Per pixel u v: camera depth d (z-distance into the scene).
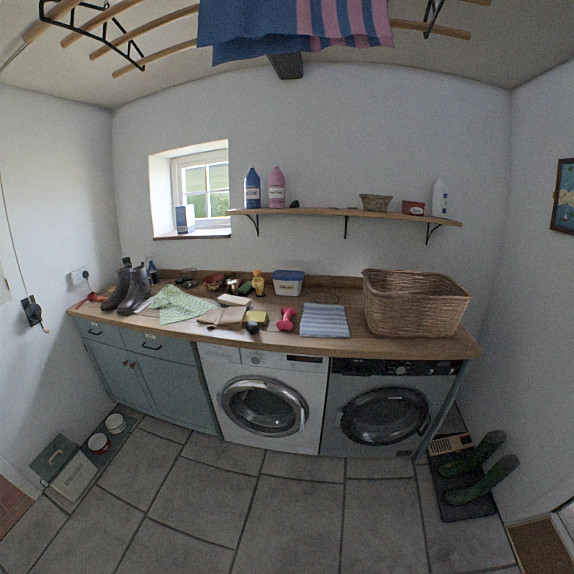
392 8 0.490
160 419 1.472
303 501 0.999
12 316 0.752
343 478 1.127
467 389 1.425
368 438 1.102
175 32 0.603
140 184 1.391
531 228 0.876
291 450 1.284
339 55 0.888
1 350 0.677
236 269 1.516
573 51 0.357
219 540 0.763
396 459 1.199
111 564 0.528
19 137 0.637
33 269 0.877
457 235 1.207
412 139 1.060
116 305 1.136
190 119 1.187
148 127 1.228
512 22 0.373
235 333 0.977
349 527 0.838
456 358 0.813
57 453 0.780
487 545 0.578
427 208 1.189
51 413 0.924
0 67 0.385
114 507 0.794
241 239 1.436
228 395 1.093
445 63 0.765
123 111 1.191
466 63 0.707
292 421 1.126
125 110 1.187
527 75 0.605
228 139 1.216
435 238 1.241
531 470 0.629
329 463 1.228
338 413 1.050
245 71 1.035
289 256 1.430
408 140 1.067
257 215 1.358
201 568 0.617
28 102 0.614
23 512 0.566
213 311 1.099
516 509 0.612
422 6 0.446
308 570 0.644
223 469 1.177
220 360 1.034
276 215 1.350
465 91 0.871
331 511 0.934
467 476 0.963
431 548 0.652
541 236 0.805
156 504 0.883
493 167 1.005
